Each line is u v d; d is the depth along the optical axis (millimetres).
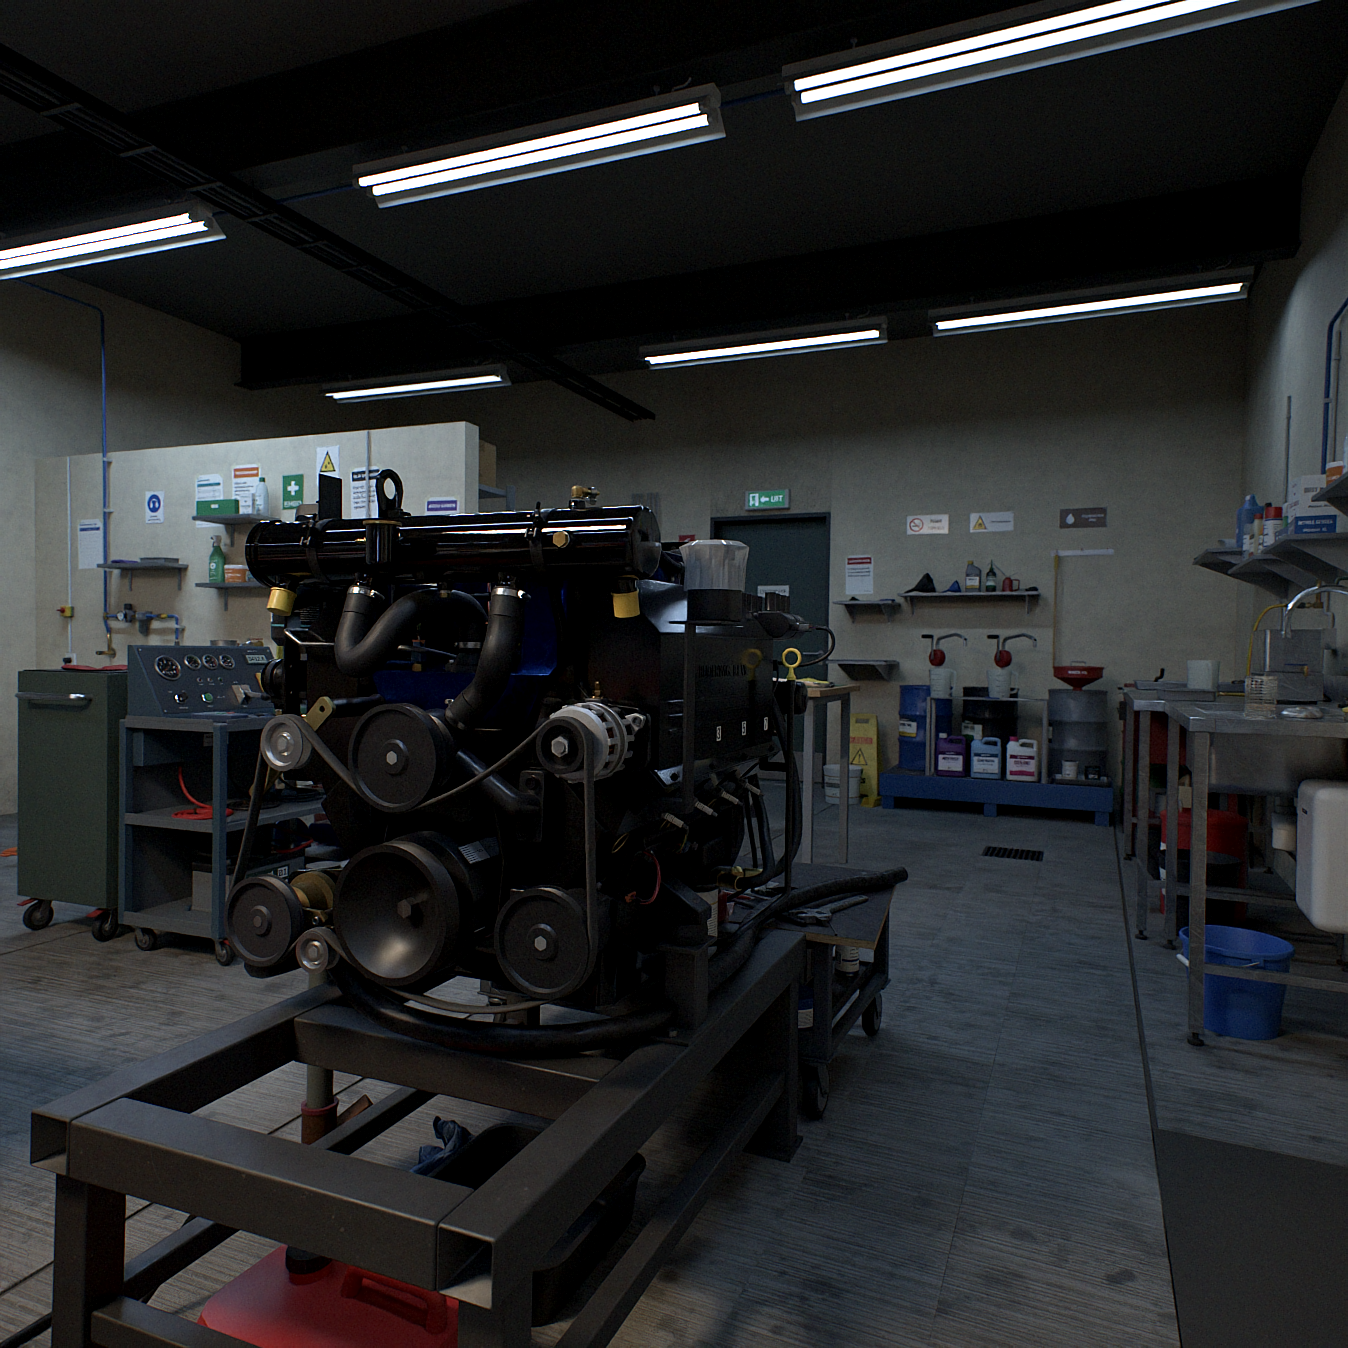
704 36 3394
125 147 3872
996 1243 1786
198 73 4078
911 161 4674
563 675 1451
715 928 1933
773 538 7852
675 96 3410
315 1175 1146
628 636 1431
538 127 3628
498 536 1390
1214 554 5084
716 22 3376
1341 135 4064
